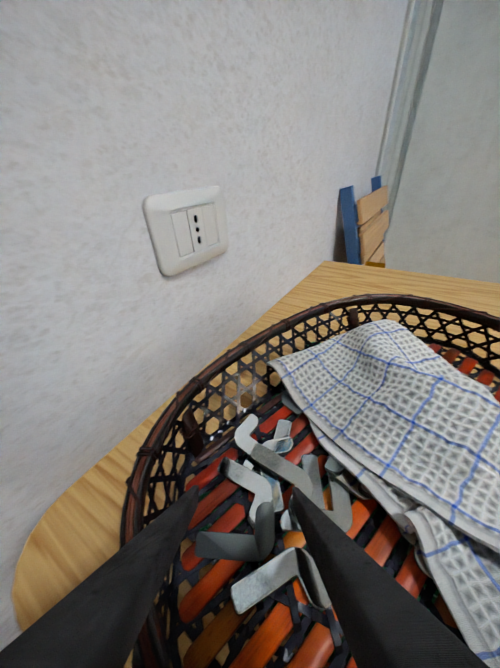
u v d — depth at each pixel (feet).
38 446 0.692
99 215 0.665
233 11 0.841
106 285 0.731
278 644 0.413
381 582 0.241
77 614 0.197
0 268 0.532
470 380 0.579
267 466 0.598
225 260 1.161
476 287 1.762
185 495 0.467
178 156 0.814
